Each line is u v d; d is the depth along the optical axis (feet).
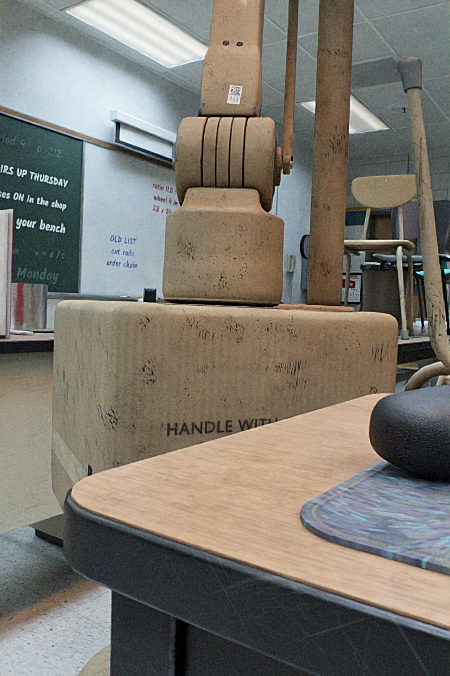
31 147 13.259
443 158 22.953
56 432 2.574
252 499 0.818
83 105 14.501
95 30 14.061
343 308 2.724
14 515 4.386
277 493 0.849
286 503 0.806
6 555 6.119
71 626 4.824
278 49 14.798
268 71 16.247
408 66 2.325
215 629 0.628
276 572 0.595
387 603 0.533
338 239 2.740
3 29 12.458
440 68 15.417
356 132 21.434
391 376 2.256
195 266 2.182
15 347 4.192
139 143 15.726
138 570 0.691
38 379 4.501
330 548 0.656
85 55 14.429
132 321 1.799
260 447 1.128
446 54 14.545
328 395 2.130
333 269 2.739
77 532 0.756
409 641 0.507
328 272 2.735
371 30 13.522
